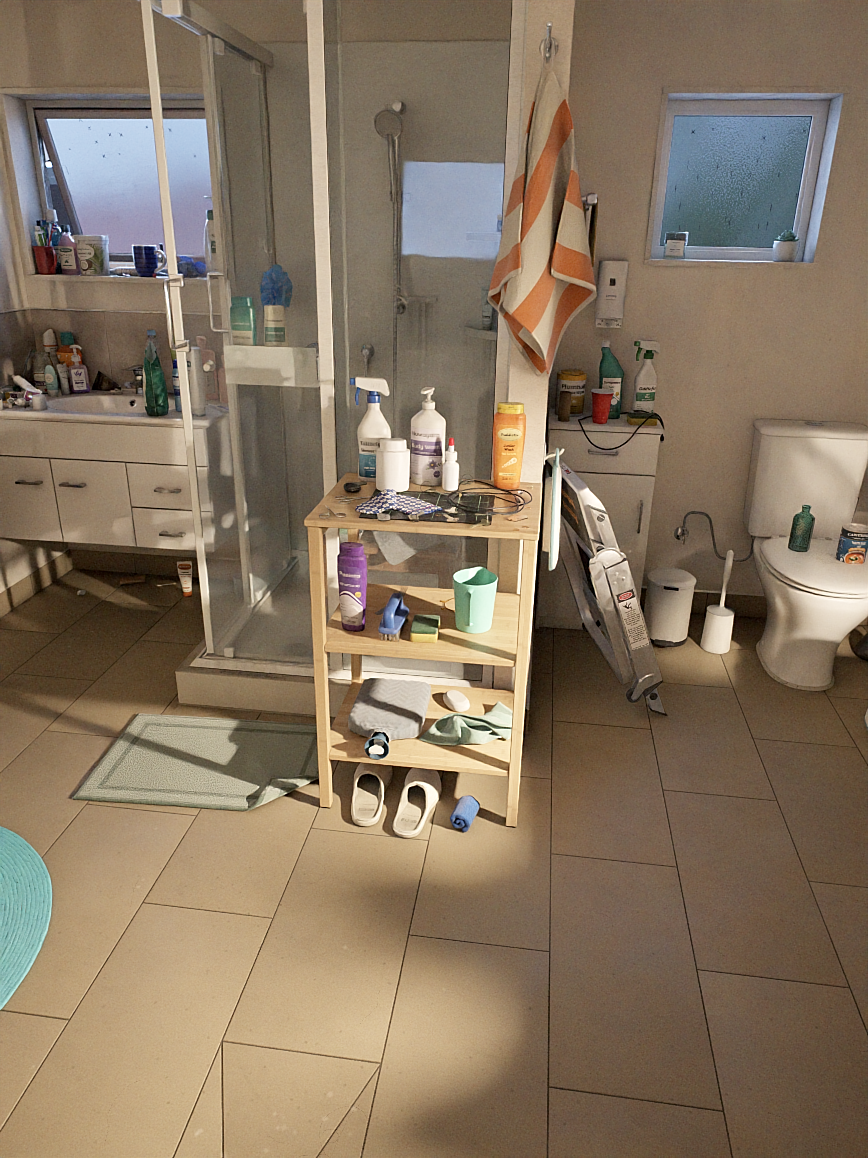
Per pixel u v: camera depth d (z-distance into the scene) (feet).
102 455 9.474
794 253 9.195
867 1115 4.666
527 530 5.909
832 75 8.471
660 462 10.219
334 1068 4.870
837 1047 5.056
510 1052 4.986
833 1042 5.087
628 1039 5.082
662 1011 5.270
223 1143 4.463
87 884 6.199
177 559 11.619
